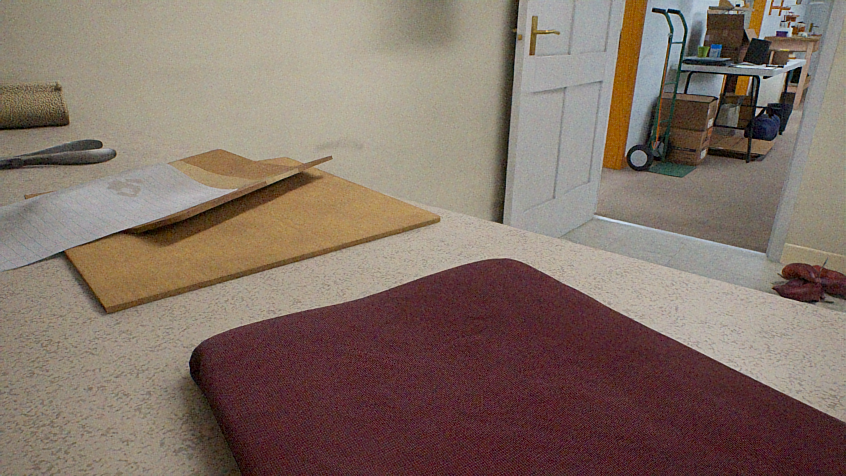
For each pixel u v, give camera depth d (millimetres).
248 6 1431
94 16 1167
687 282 383
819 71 2477
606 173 4312
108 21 1190
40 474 214
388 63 1874
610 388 254
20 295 345
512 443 223
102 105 1219
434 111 2127
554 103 2633
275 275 379
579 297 321
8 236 422
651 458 217
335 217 476
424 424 230
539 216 2769
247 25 1442
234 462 222
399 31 1878
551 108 2623
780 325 331
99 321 319
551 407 243
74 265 380
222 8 1379
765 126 5351
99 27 1179
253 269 379
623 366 266
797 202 2674
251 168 599
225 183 546
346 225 458
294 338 277
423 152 2134
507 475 207
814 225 2658
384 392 248
